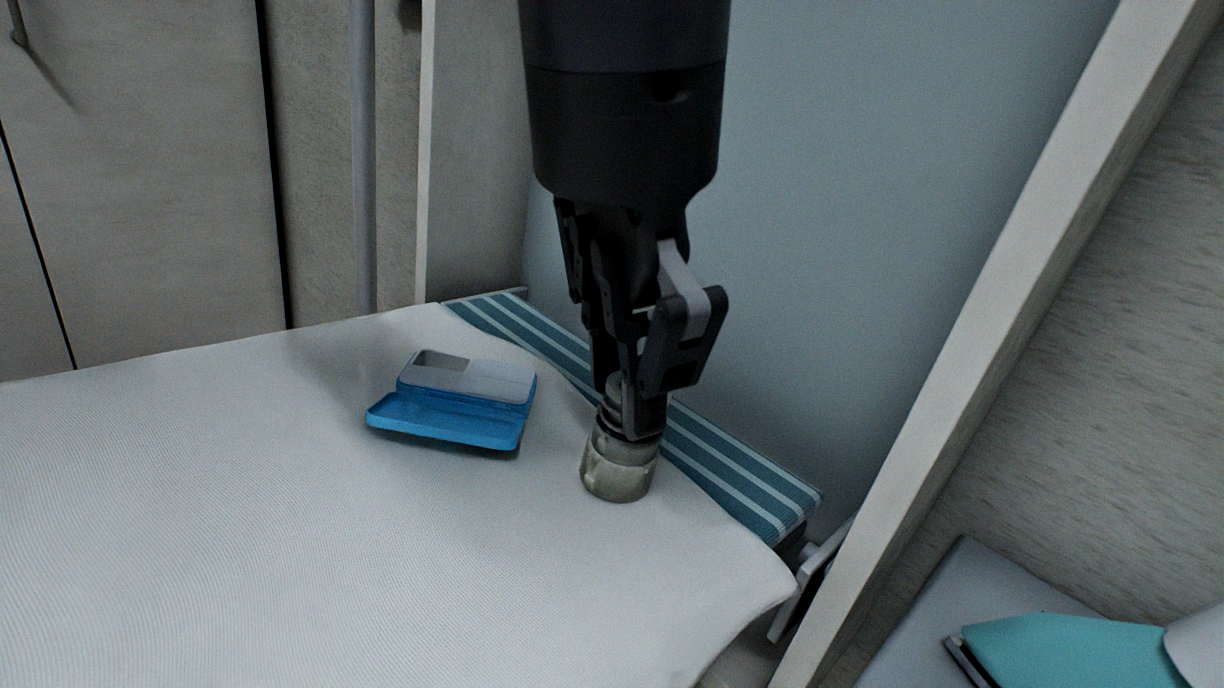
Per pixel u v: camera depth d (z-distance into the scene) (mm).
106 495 275
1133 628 225
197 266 992
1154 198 271
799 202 381
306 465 314
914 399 359
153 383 348
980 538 360
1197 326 271
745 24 377
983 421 343
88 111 812
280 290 1109
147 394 340
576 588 276
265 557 261
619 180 212
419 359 405
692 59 195
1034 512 336
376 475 317
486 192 529
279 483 300
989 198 308
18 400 314
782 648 413
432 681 227
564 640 251
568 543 300
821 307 387
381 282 849
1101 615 322
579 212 282
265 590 248
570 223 271
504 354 450
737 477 372
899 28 318
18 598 227
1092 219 254
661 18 184
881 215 347
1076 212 204
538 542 297
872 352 371
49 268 859
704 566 300
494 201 540
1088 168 197
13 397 315
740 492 360
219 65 889
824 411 403
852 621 352
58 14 752
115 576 241
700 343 233
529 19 198
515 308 525
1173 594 301
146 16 809
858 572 295
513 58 487
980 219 313
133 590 237
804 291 393
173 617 231
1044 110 284
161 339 1004
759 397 438
